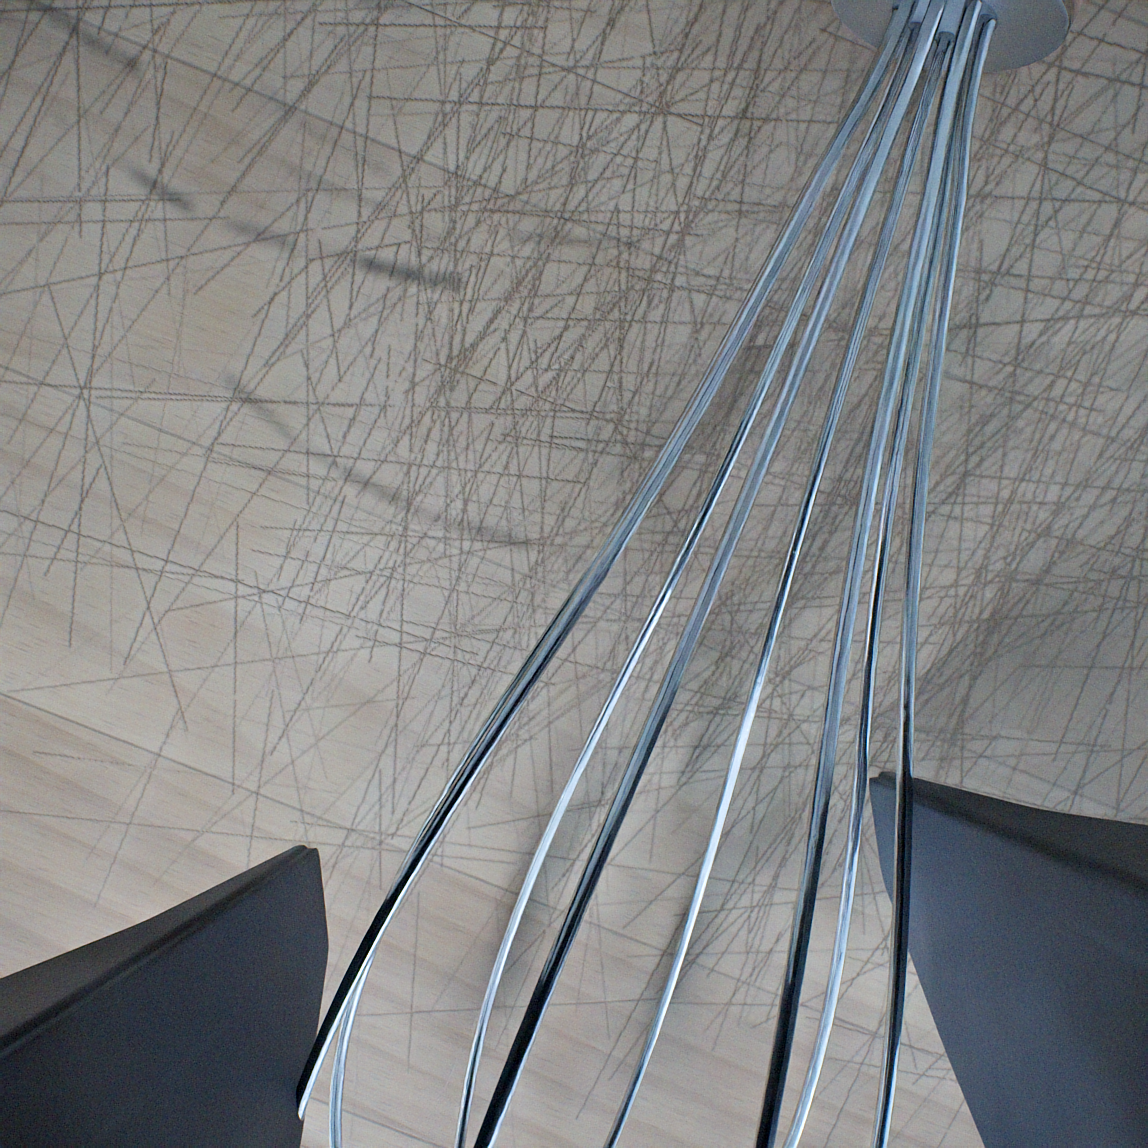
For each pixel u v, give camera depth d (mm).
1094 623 121
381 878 133
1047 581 121
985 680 124
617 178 114
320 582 125
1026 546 120
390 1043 138
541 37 111
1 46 114
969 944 84
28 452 124
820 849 80
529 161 114
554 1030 137
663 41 111
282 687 128
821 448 107
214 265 118
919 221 87
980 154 111
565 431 120
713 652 125
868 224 114
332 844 133
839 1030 134
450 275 117
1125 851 66
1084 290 114
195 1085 75
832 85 111
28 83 115
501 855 132
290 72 113
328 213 116
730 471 109
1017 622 122
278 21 112
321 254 117
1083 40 109
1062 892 67
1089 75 109
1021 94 110
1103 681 123
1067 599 121
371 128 114
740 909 131
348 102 114
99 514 125
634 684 126
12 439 124
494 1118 77
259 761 131
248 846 133
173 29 113
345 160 115
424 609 125
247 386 121
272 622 127
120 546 126
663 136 113
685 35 111
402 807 131
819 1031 115
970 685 124
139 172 116
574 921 79
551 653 92
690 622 83
